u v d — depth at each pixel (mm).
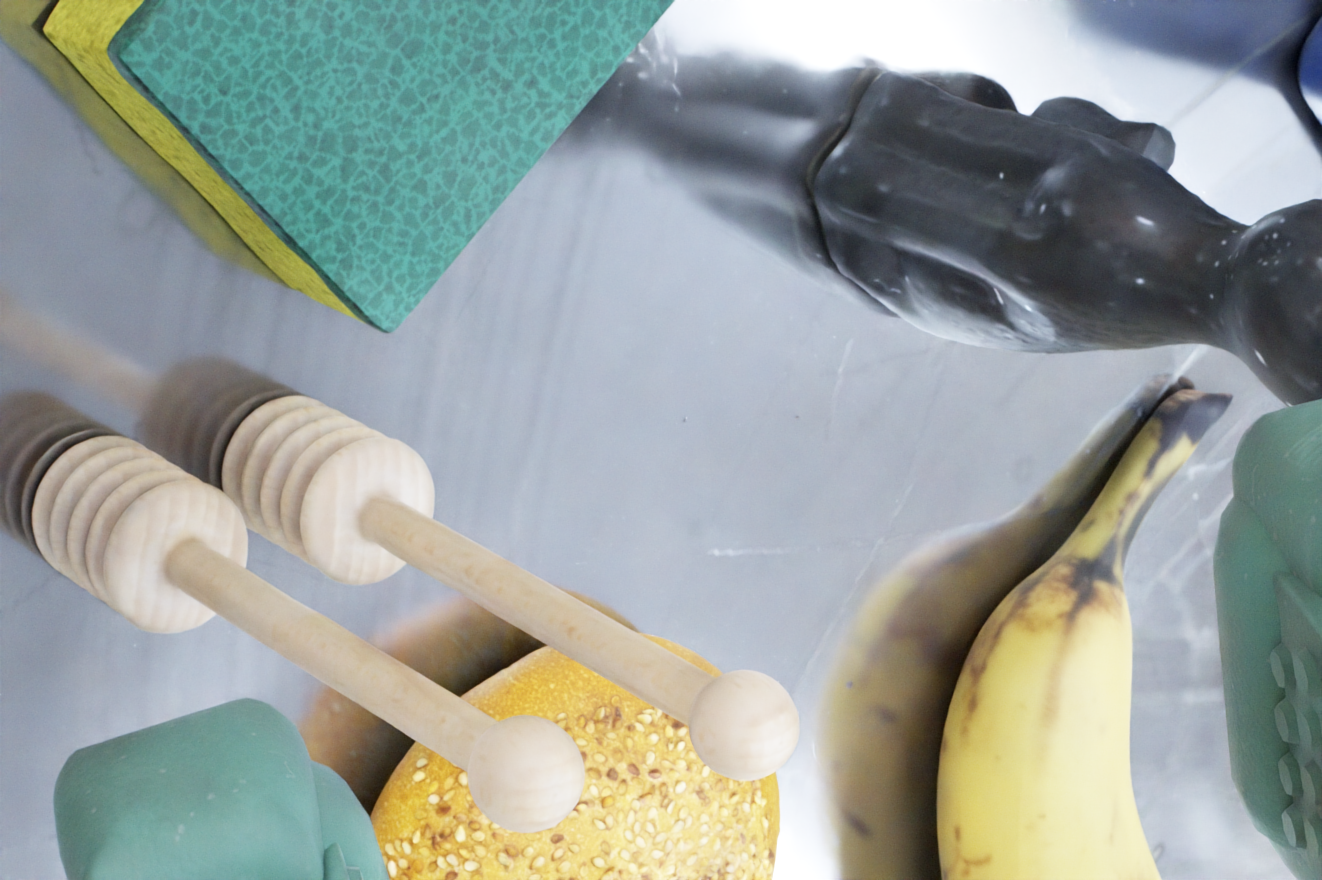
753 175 399
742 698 291
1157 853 540
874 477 443
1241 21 460
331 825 154
